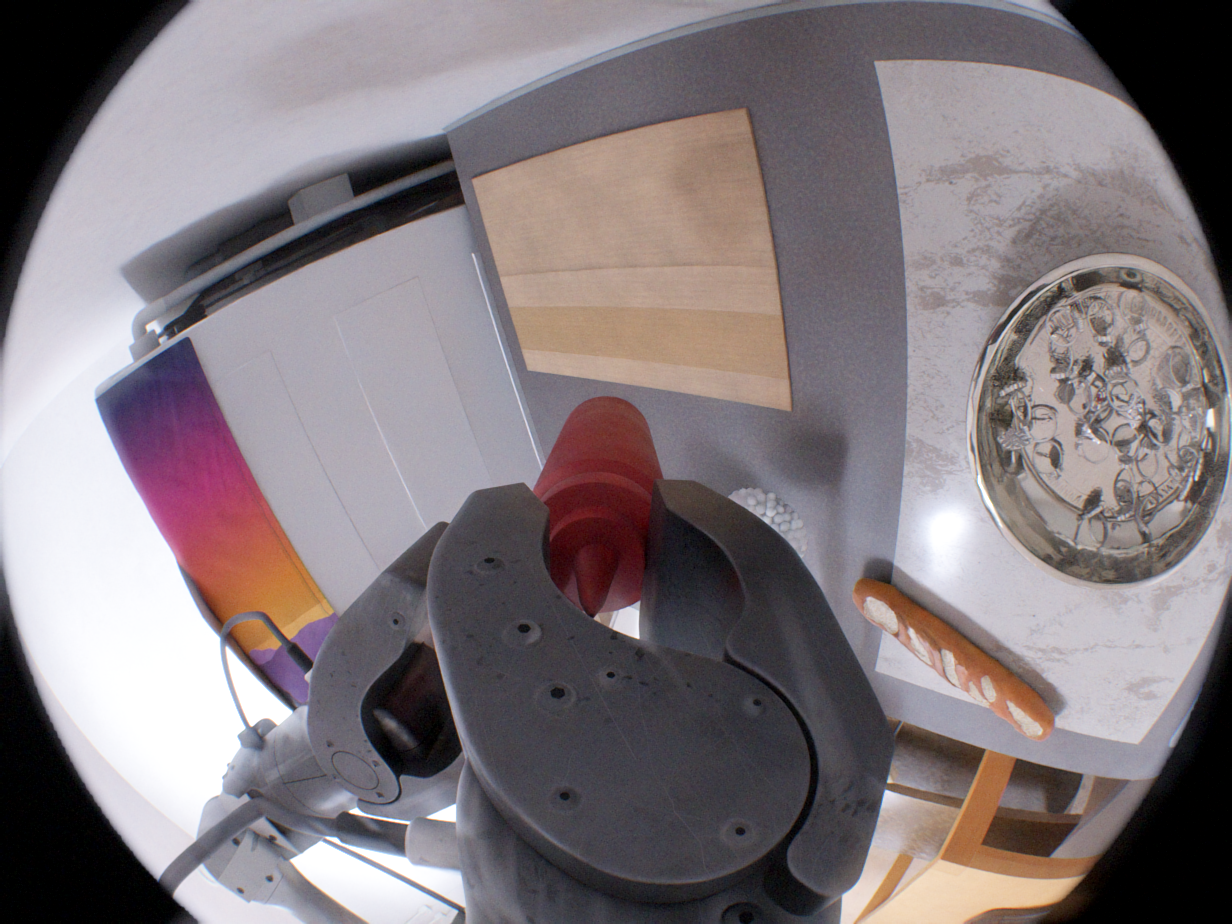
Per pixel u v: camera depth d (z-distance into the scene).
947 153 0.211
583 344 0.489
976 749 1.358
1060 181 0.172
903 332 0.290
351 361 0.475
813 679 0.081
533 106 0.374
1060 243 0.191
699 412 0.443
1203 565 0.167
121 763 1.010
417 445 0.549
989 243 0.223
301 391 0.443
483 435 0.612
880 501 0.364
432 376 0.546
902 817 1.361
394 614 0.172
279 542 0.444
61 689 0.815
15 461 0.708
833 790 0.062
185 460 0.360
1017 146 0.180
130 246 0.246
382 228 0.841
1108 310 0.185
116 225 0.179
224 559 0.400
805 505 0.417
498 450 0.632
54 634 0.845
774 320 0.346
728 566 0.113
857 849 0.052
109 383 0.294
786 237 0.310
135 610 1.163
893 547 0.375
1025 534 0.258
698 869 0.052
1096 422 0.215
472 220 0.504
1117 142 0.127
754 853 0.054
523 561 0.108
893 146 0.230
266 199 0.417
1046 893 0.554
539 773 0.064
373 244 0.463
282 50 0.119
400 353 0.513
